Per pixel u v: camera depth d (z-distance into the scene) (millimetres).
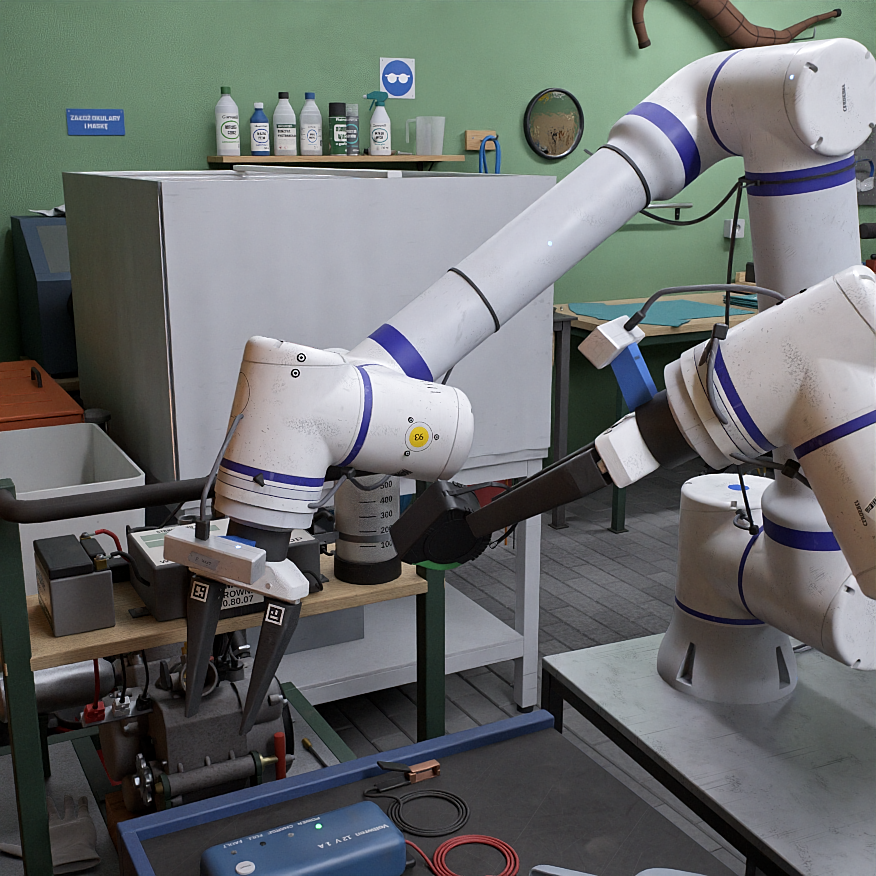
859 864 1210
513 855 1025
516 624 3096
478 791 1127
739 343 846
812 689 1602
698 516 1549
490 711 3145
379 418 1061
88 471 2836
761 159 1225
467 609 3249
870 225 2258
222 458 1053
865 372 801
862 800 1329
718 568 1521
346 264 2567
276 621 1055
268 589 1050
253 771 1638
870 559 801
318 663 2909
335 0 4323
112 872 1691
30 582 2300
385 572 1451
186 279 2410
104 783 1929
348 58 4398
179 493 1206
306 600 1399
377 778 1150
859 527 803
